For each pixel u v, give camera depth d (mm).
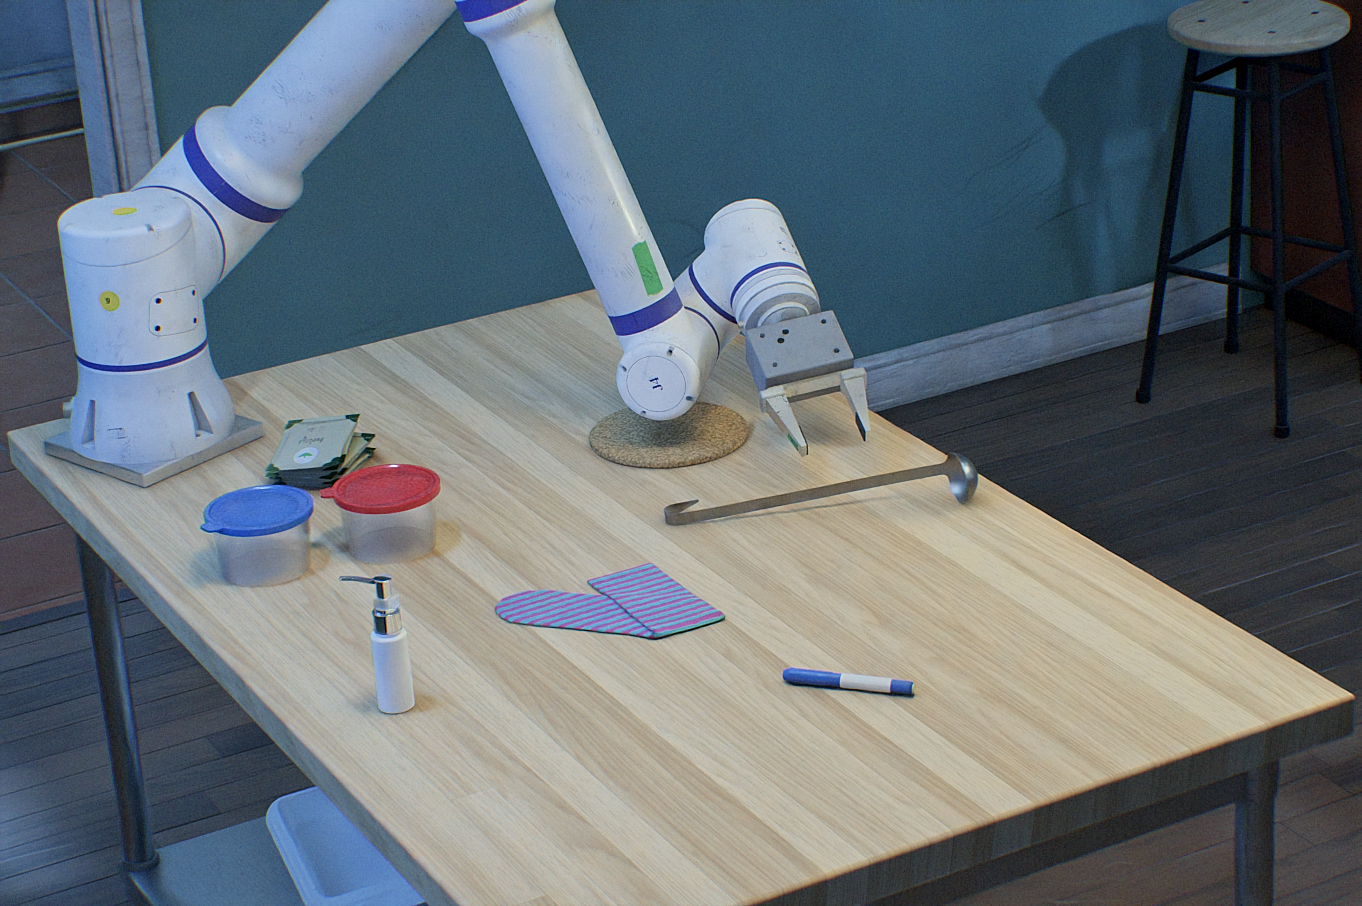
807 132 5833
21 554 5722
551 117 3626
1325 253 6213
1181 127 5841
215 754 4975
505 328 4189
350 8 3765
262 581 3510
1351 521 5512
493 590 3453
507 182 5567
